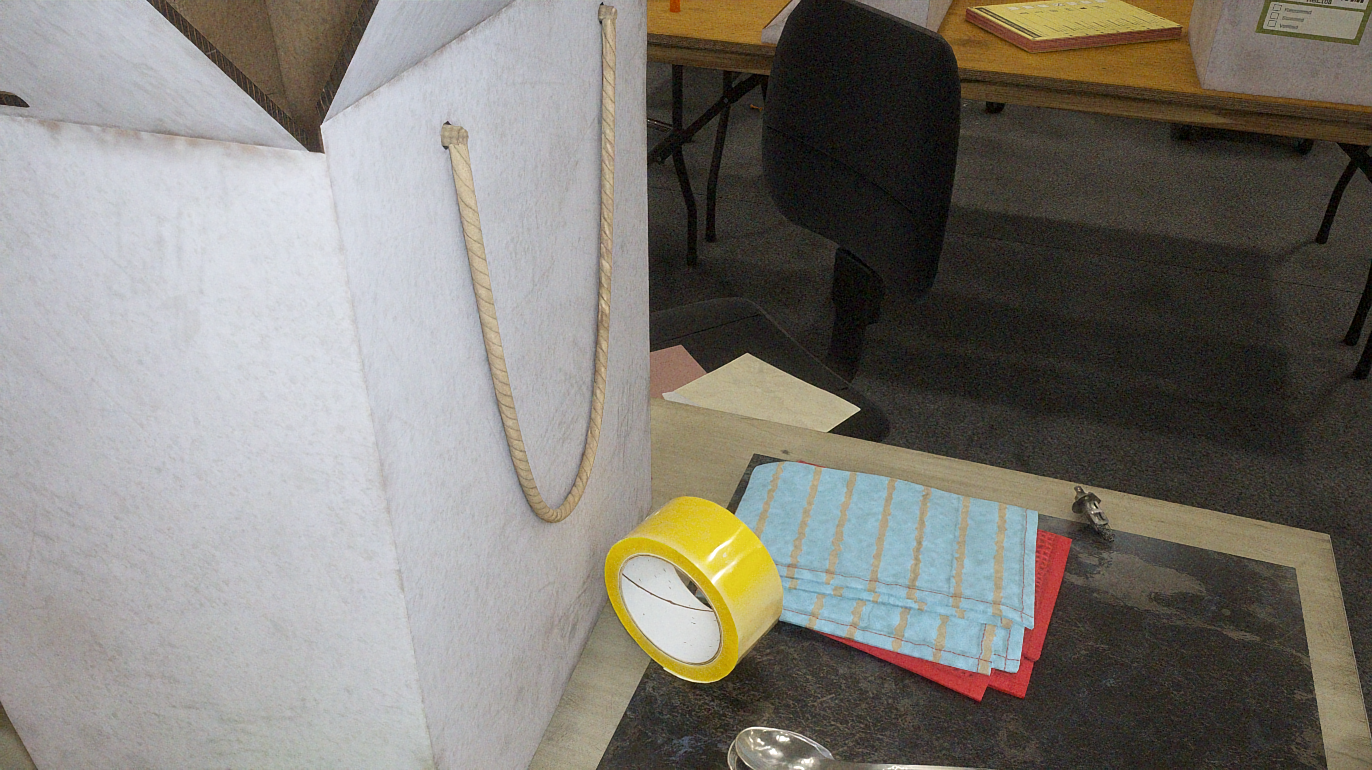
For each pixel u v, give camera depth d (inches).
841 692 27.31
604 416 26.88
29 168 14.92
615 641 28.68
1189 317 104.24
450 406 18.30
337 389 15.69
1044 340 100.40
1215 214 123.75
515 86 18.79
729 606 25.29
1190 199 127.12
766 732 25.14
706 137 141.63
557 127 21.00
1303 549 31.98
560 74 20.71
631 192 26.36
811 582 29.63
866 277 61.48
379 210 15.06
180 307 15.58
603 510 28.11
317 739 20.47
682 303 105.33
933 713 26.80
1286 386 94.49
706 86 158.37
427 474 17.86
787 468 33.42
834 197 60.02
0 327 16.76
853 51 56.35
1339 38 62.79
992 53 71.83
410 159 15.66
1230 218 122.91
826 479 33.02
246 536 17.86
